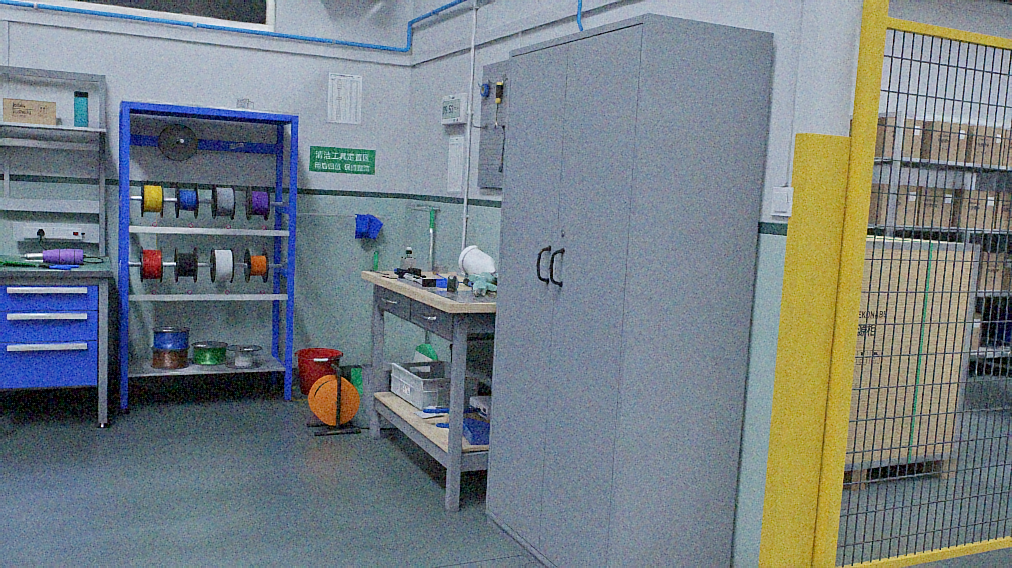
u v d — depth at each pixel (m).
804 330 2.641
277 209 5.323
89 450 4.115
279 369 5.088
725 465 2.789
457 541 3.285
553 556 2.969
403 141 5.721
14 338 4.253
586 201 2.778
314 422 4.792
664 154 2.555
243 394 5.324
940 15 7.606
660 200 2.568
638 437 2.634
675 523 2.732
